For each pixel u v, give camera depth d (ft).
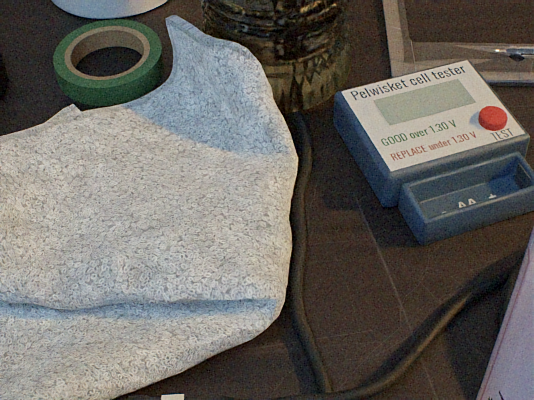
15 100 1.442
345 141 1.340
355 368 1.093
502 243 1.219
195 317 1.098
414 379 1.080
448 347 1.109
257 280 1.080
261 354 1.110
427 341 1.086
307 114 1.401
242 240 1.124
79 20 1.584
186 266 1.094
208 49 1.294
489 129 1.264
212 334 1.067
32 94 1.451
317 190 1.293
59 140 1.277
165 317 1.108
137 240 1.125
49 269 1.113
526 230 1.233
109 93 1.408
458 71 1.353
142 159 1.286
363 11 1.580
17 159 1.217
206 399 1.022
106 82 1.405
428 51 1.480
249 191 1.190
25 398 0.970
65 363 1.031
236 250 1.110
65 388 0.983
